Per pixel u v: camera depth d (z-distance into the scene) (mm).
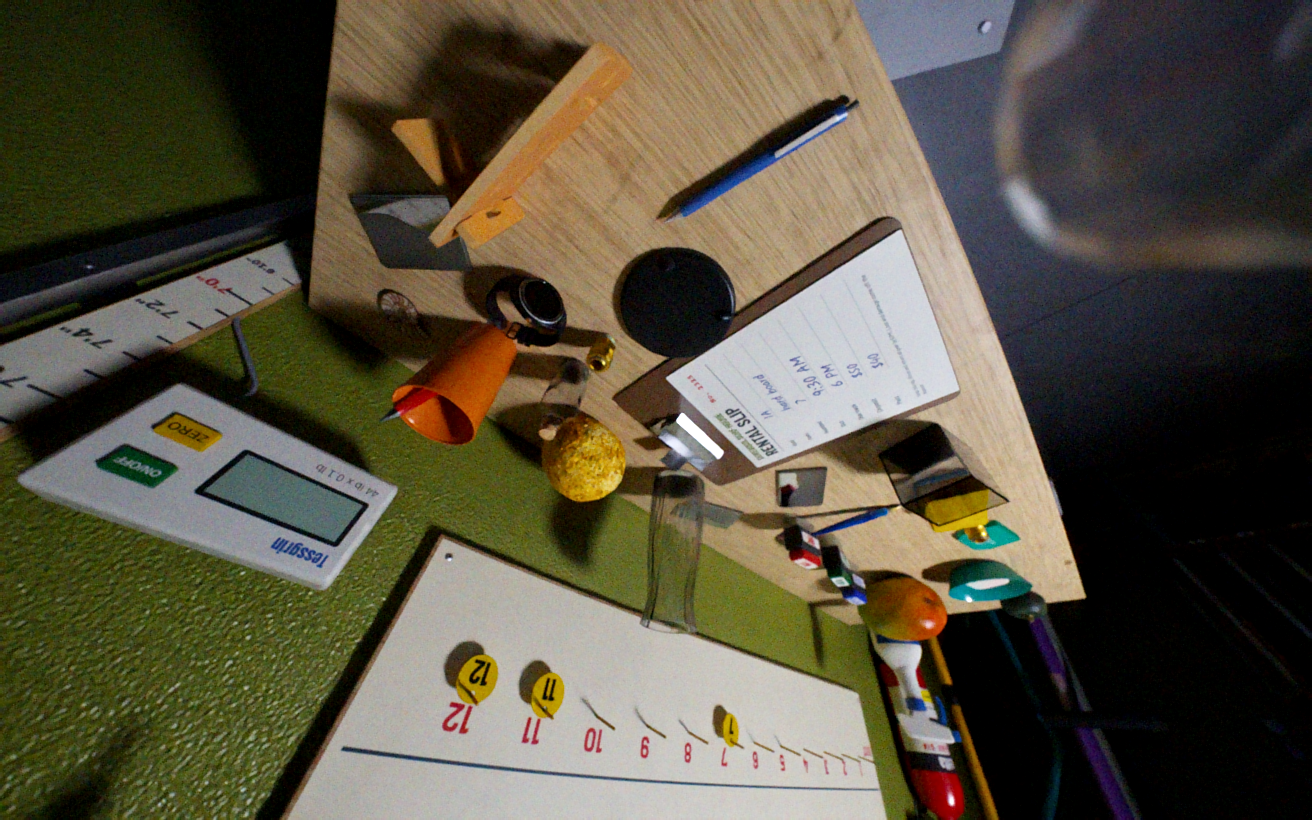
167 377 265
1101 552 1716
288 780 215
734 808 418
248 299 322
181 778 188
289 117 463
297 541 237
